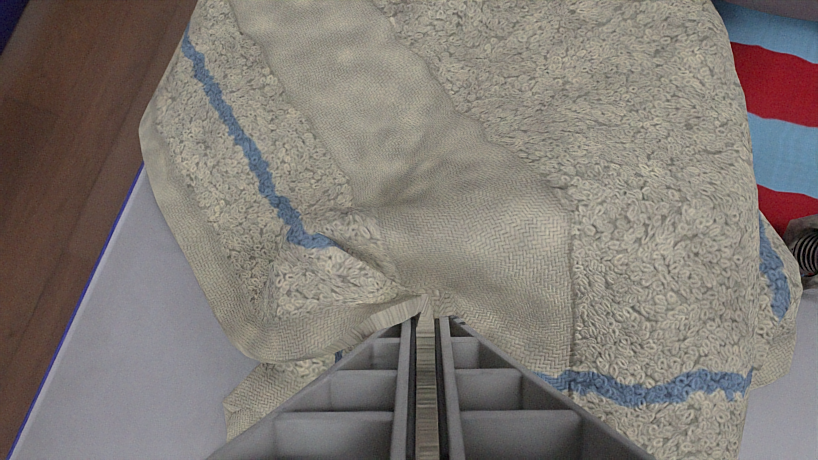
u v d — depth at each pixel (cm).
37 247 114.0
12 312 112.1
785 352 15.6
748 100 18.1
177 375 19.5
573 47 16.6
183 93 20.3
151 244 20.6
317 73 19.4
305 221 13.5
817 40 18.1
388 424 9.5
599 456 9.2
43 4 126.0
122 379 19.8
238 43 20.4
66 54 122.3
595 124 14.8
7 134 120.7
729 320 13.1
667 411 13.1
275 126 18.9
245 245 17.9
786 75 18.1
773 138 17.8
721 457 13.2
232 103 19.3
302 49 19.8
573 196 13.1
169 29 119.3
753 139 17.8
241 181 18.6
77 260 112.0
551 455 9.6
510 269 13.1
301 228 13.5
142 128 21.4
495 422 9.5
